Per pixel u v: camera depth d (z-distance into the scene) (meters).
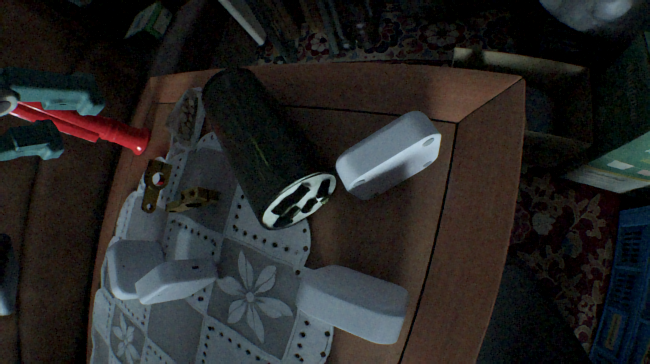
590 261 0.462
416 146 0.143
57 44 0.416
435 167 0.198
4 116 0.341
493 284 0.162
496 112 0.186
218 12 0.753
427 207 0.194
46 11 0.378
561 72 0.439
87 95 0.121
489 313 0.159
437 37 0.742
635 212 0.384
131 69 0.621
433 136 0.141
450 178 0.191
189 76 0.359
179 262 0.209
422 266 0.186
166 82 0.386
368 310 0.129
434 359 0.165
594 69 0.421
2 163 0.347
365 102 0.233
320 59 0.899
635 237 0.374
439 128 0.202
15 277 0.059
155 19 0.668
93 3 0.737
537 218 0.540
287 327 0.213
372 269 0.200
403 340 0.178
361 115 0.232
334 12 0.710
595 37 0.380
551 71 0.452
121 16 0.833
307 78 0.265
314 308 0.140
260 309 0.226
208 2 0.705
